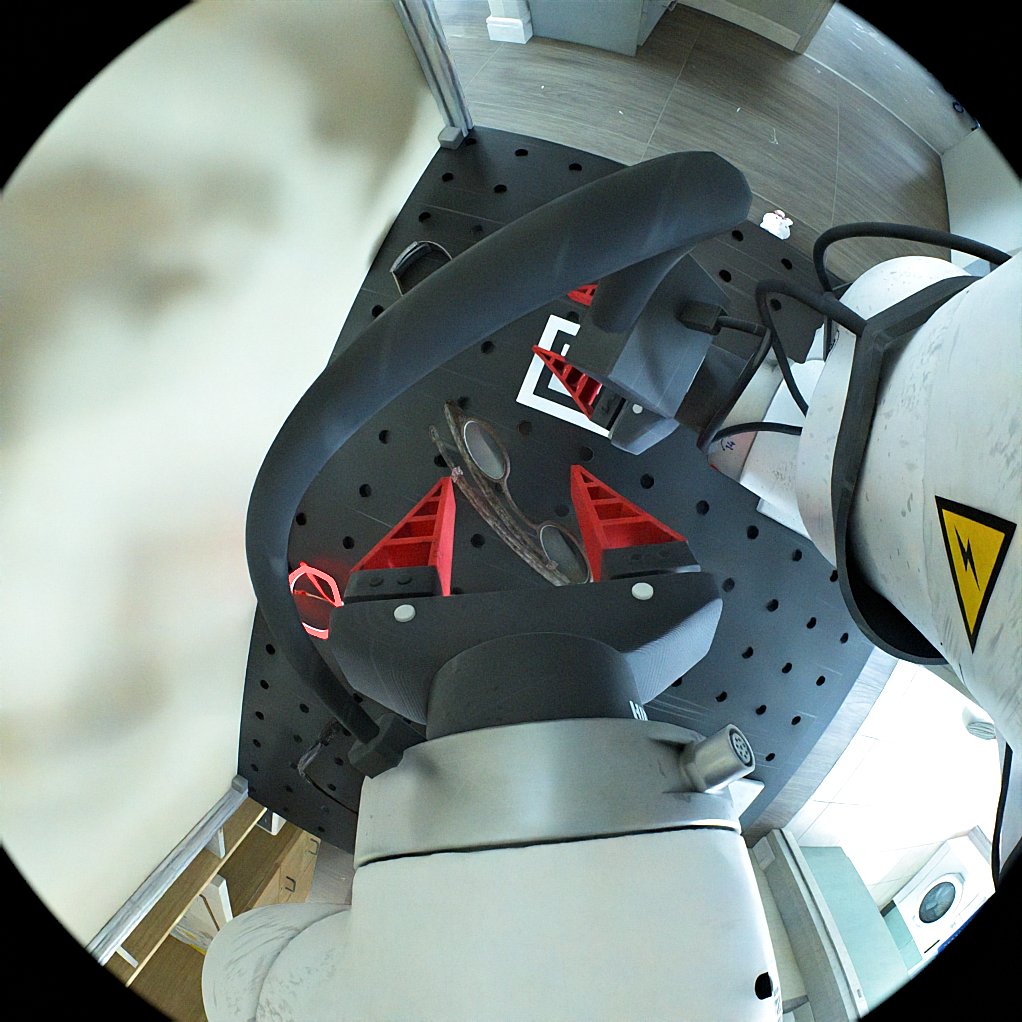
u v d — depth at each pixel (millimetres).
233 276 214
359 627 115
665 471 370
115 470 184
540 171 339
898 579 62
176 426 227
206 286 197
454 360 373
